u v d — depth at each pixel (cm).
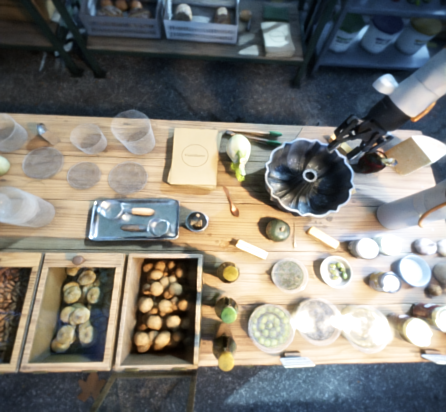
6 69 181.1
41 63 184.7
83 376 129.0
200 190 73.1
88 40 161.8
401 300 67.6
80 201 69.7
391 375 138.7
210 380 132.2
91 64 174.3
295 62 172.2
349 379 136.7
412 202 61.2
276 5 183.0
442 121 193.7
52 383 127.2
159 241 67.9
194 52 164.8
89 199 70.1
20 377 127.1
